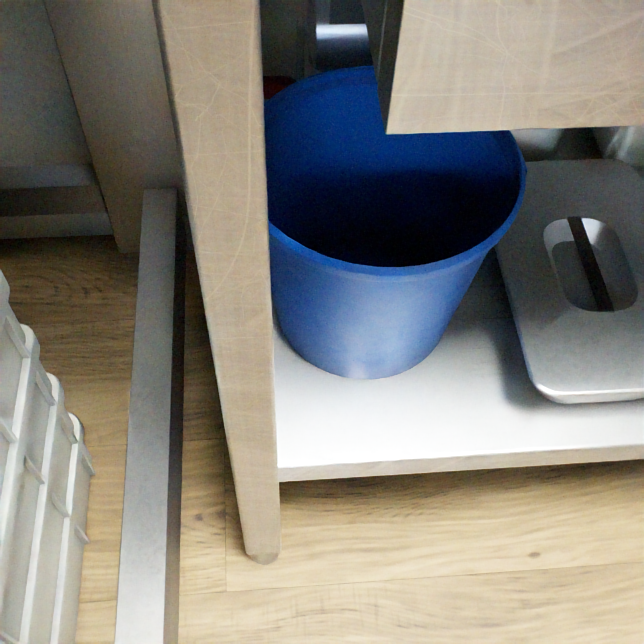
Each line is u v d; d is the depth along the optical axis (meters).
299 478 0.669
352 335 0.615
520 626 0.847
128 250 0.963
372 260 0.767
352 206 0.745
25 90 0.927
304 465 0.648
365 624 0.844
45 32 0.864
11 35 0.863
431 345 0.680
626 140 0.809
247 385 0.518
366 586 0.867
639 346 0.642
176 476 0.734
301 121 0.645
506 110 0.314
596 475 0.949
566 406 0.684
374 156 0.699
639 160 0.835
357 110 0.660
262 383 0.517
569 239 0.728
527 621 0.850
